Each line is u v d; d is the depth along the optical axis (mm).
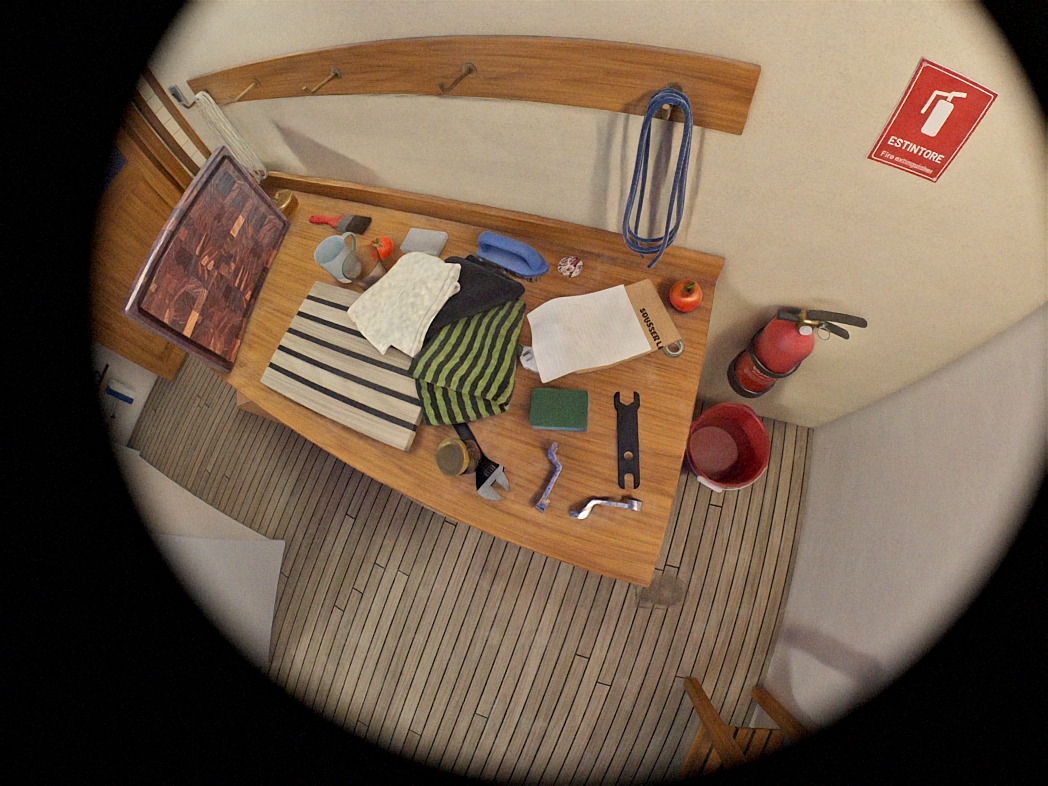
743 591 1079
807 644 806
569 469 574
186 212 557
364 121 672
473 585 1135
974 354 629
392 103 612
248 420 1453
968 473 543
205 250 611
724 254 696
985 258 450
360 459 585
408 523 1249
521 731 841
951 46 260
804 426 1372
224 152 642
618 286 734
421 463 583
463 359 635
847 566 826
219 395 1518
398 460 586
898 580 610
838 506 1004
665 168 572
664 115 395
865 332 740
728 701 865
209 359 613
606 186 647
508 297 702
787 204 545
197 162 1664
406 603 1089
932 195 419
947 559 499
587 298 723
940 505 590
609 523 529
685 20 370
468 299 664
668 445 586
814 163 467
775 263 667
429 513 1271
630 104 475
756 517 1213
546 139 595
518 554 1194
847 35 312
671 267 750
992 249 431
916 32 271
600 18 398
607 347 674
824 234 565
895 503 748
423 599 1101
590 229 748
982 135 315
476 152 668
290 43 524
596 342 677
